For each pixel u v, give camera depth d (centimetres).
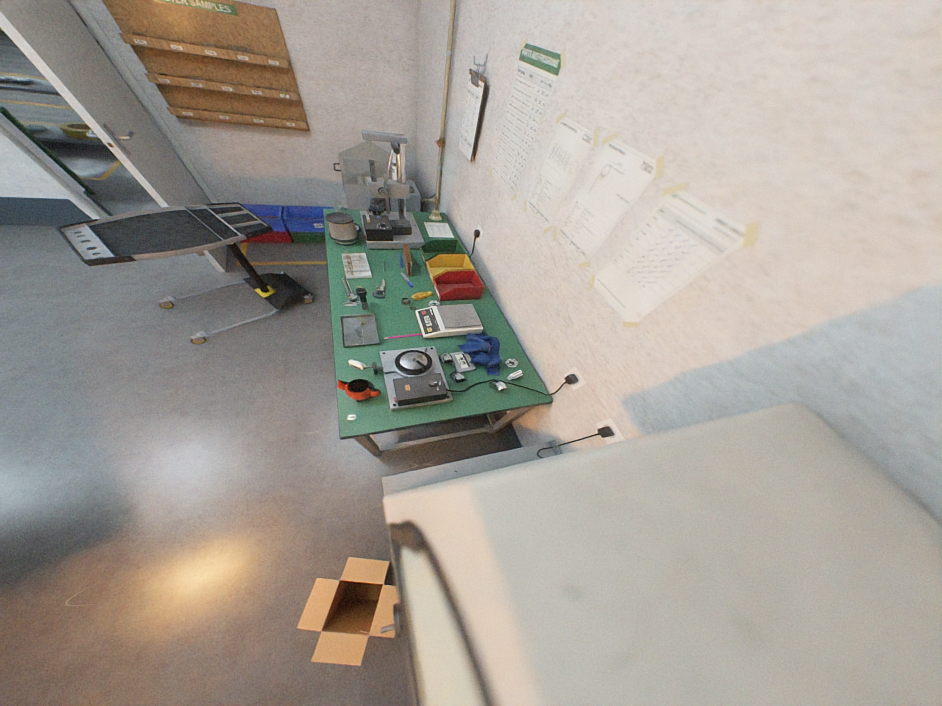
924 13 28.2
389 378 98.4
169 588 111.7
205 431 149.8
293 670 103.4
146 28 151.7
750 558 18.1
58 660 97.0
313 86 187.2
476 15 106.7
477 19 106.6
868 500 23.1
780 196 40.2
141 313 190.1
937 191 29.3
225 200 240.2
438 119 168.8
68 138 301.3
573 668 13.7
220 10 151.4
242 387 168.2
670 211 54.4
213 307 202.4
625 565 16.8
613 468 20.5
